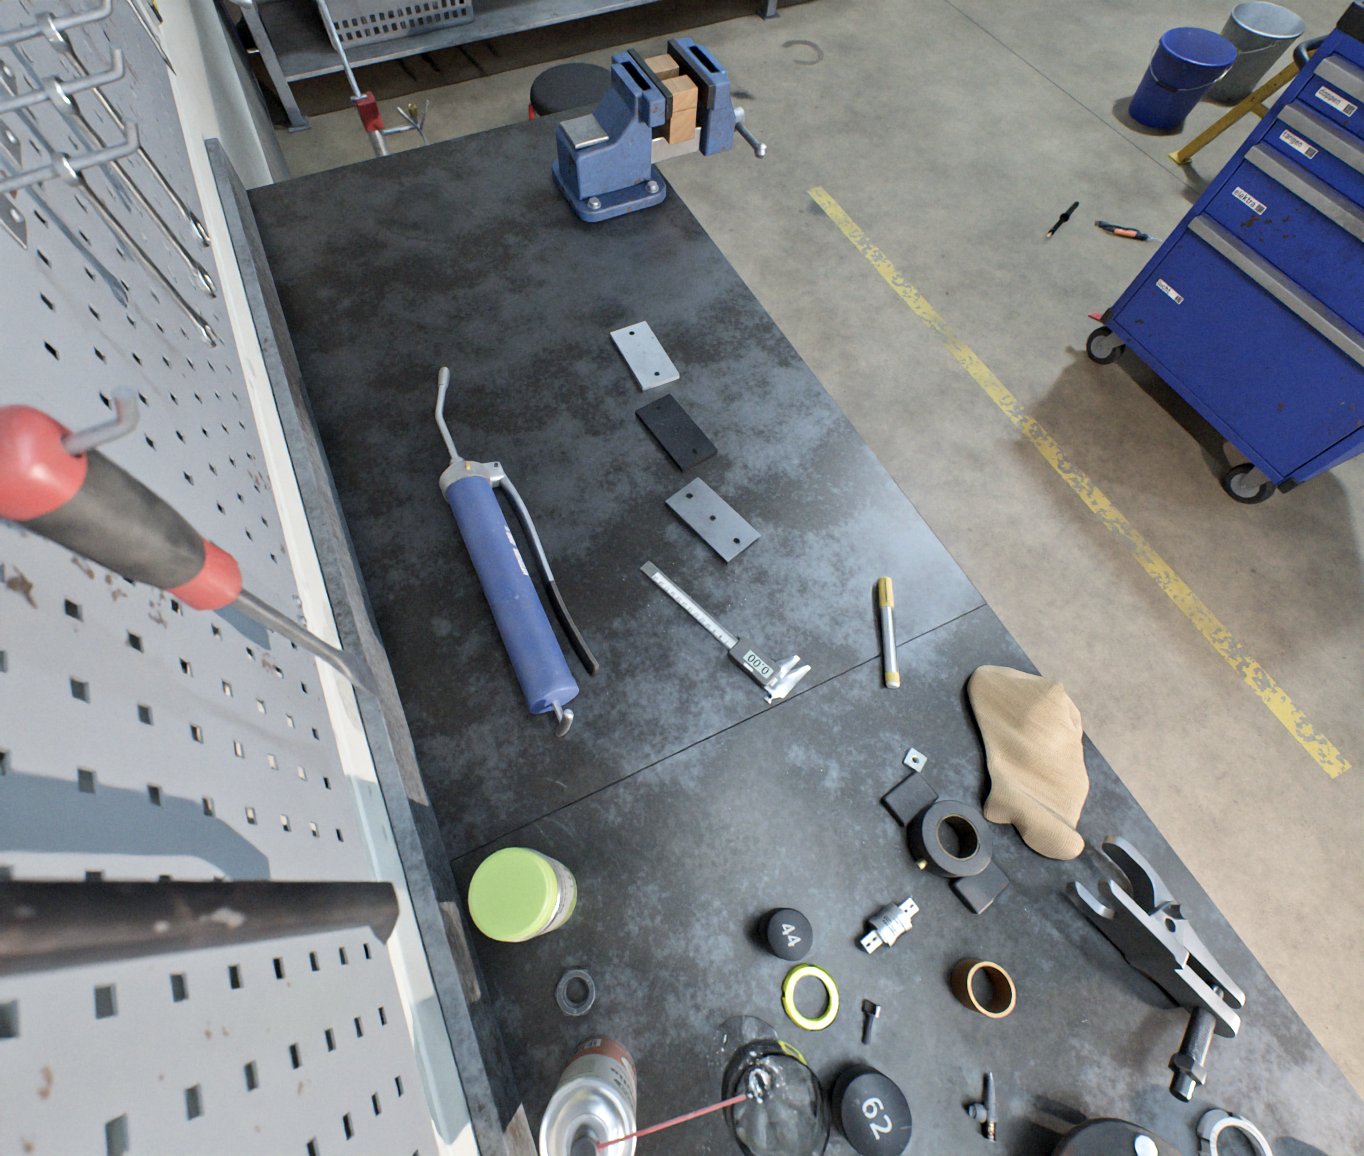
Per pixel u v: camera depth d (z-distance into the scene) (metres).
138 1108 0.207
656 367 0.971
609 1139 0.439
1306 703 1.691
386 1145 0.344
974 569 1.853
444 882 0.626
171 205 0.664
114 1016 0.212
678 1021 0.616
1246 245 1.666
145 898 0.150
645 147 1.090
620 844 0.684
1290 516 1.948
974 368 2.194
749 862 0.678
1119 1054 0.609
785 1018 0.618
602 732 0.736
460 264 1.076
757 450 0.915
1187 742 1.642
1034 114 2.867
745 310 1.038
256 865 0.329
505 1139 0.506
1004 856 0.684
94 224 0.454
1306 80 1.454
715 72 1.044
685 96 1.043
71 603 0.298
